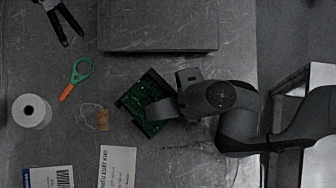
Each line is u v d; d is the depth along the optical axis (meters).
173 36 1.709
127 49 1.702
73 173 1.728
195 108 1.419
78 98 1.756
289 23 2.683
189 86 1.482
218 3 1.801
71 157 1.734
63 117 1.748
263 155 2.607
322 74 1.924
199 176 1.736
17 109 1.644
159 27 1.711
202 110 1.398
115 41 1.703
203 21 1.717
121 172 1.731
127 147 1.740
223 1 1.802
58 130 1.743
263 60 2.659
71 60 1.769
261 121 2.625
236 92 1.378
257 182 1.738
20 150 1.733
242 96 1.401
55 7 1.788
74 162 1.732
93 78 1.764
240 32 1.792
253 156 1.747
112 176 1.729
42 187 1.720
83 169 1.731
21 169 1.726
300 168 1.916
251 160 1.745
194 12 1.719
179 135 1.749
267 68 2.655
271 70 2.654
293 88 2.280
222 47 1.785
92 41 1.778
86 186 1.725
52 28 1.780
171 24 1.713
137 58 1.775
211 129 1.754
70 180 1.724
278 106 2.495
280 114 2.491
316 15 2.690
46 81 1.760
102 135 1.744
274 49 2.666
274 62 2.659
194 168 1.739
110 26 1.708
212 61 1.779
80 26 1.782
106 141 1.742
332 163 1.889
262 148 1.368
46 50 1.771
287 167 2.603
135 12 1.715
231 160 1.744
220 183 1.728
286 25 2.681
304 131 1.300
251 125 1.419
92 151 1.738
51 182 1.722
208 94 1.364
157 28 1.711
